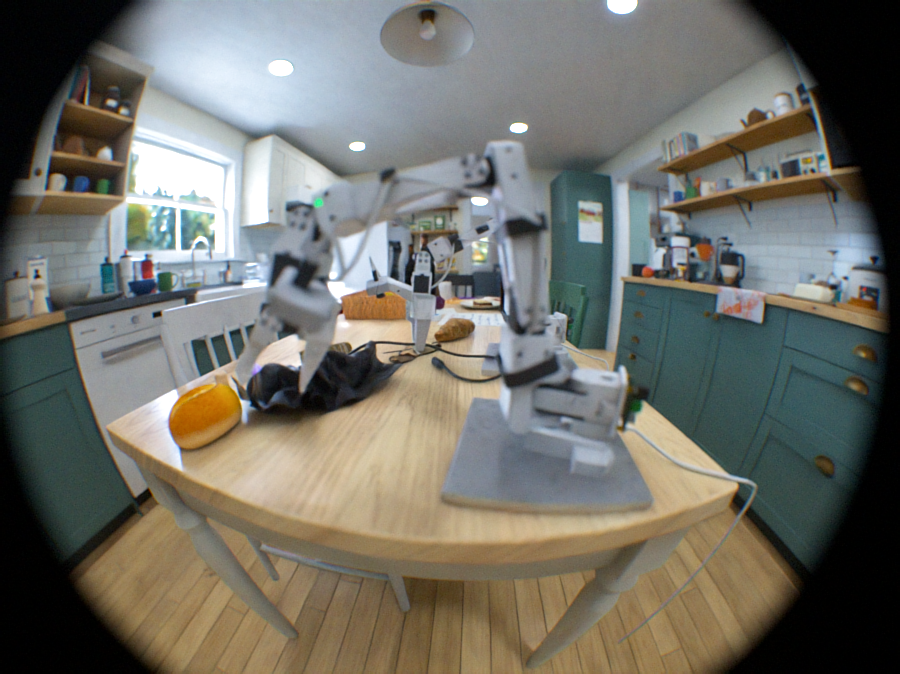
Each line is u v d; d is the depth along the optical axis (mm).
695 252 1256
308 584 568
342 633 428
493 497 174
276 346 600
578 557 198
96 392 490
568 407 208
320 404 334
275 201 1982
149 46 417
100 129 462
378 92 1553
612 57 947
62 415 329
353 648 388
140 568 356
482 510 174
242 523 229
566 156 2633
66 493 256
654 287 1346
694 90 924
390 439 266
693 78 823
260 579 537
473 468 208
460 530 156
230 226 1812
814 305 347
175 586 375
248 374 214
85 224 600
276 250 182
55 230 424
